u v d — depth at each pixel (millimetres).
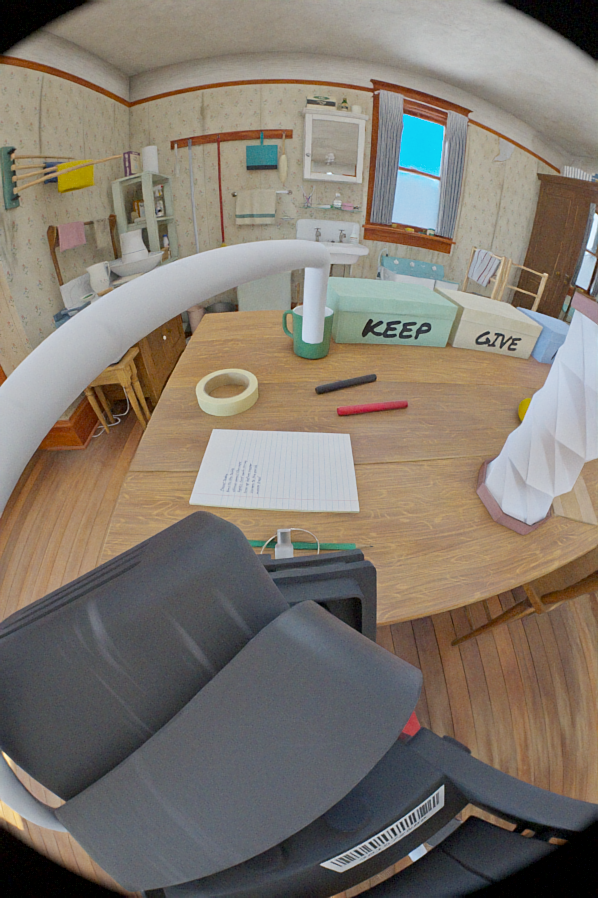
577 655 562
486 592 234
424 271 2132
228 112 1165
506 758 362
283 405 450
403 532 293
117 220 1344
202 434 400
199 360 558
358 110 1130
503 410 463
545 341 619
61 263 1010
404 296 571
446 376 538
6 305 744
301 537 290
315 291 62
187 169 1488
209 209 1772
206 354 577
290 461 361
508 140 1108
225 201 1741
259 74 913
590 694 401
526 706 495
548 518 270
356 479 347
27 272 784
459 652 715
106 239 1298
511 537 278
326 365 544
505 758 364
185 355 577
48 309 997
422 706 597
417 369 550
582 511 287
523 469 256
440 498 324
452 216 1772
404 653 741
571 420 193
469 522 298
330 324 516
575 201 1022
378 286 621
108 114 780
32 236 734
